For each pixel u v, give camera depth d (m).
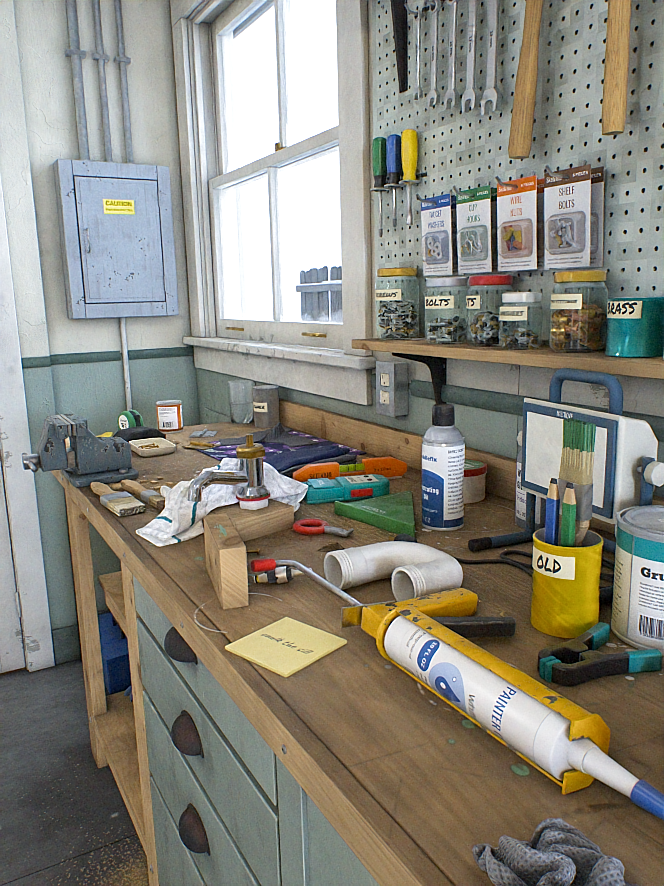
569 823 0.495
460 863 0.463
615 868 0.420
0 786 1.925
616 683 0.669
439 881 0.449
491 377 1.296
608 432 0.839
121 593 1.860
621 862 0.435
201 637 0.793
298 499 1.208
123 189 2.398
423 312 1.410
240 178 2.253
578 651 0.694
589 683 0.670
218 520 0.938
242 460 1.107
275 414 2.020
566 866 0.423
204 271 2.533
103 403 2.574
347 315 1.668
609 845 0.475
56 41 2.316
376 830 0.493
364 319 1.606
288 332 2.074
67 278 2.383
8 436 2.355
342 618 0.741
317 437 1.843
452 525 1.108
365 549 0.904
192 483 1.057
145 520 1.197
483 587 0.893
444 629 0.659
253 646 0.748
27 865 1.653
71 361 2.491
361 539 1.079
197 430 2.000
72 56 2.319
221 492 1.145
